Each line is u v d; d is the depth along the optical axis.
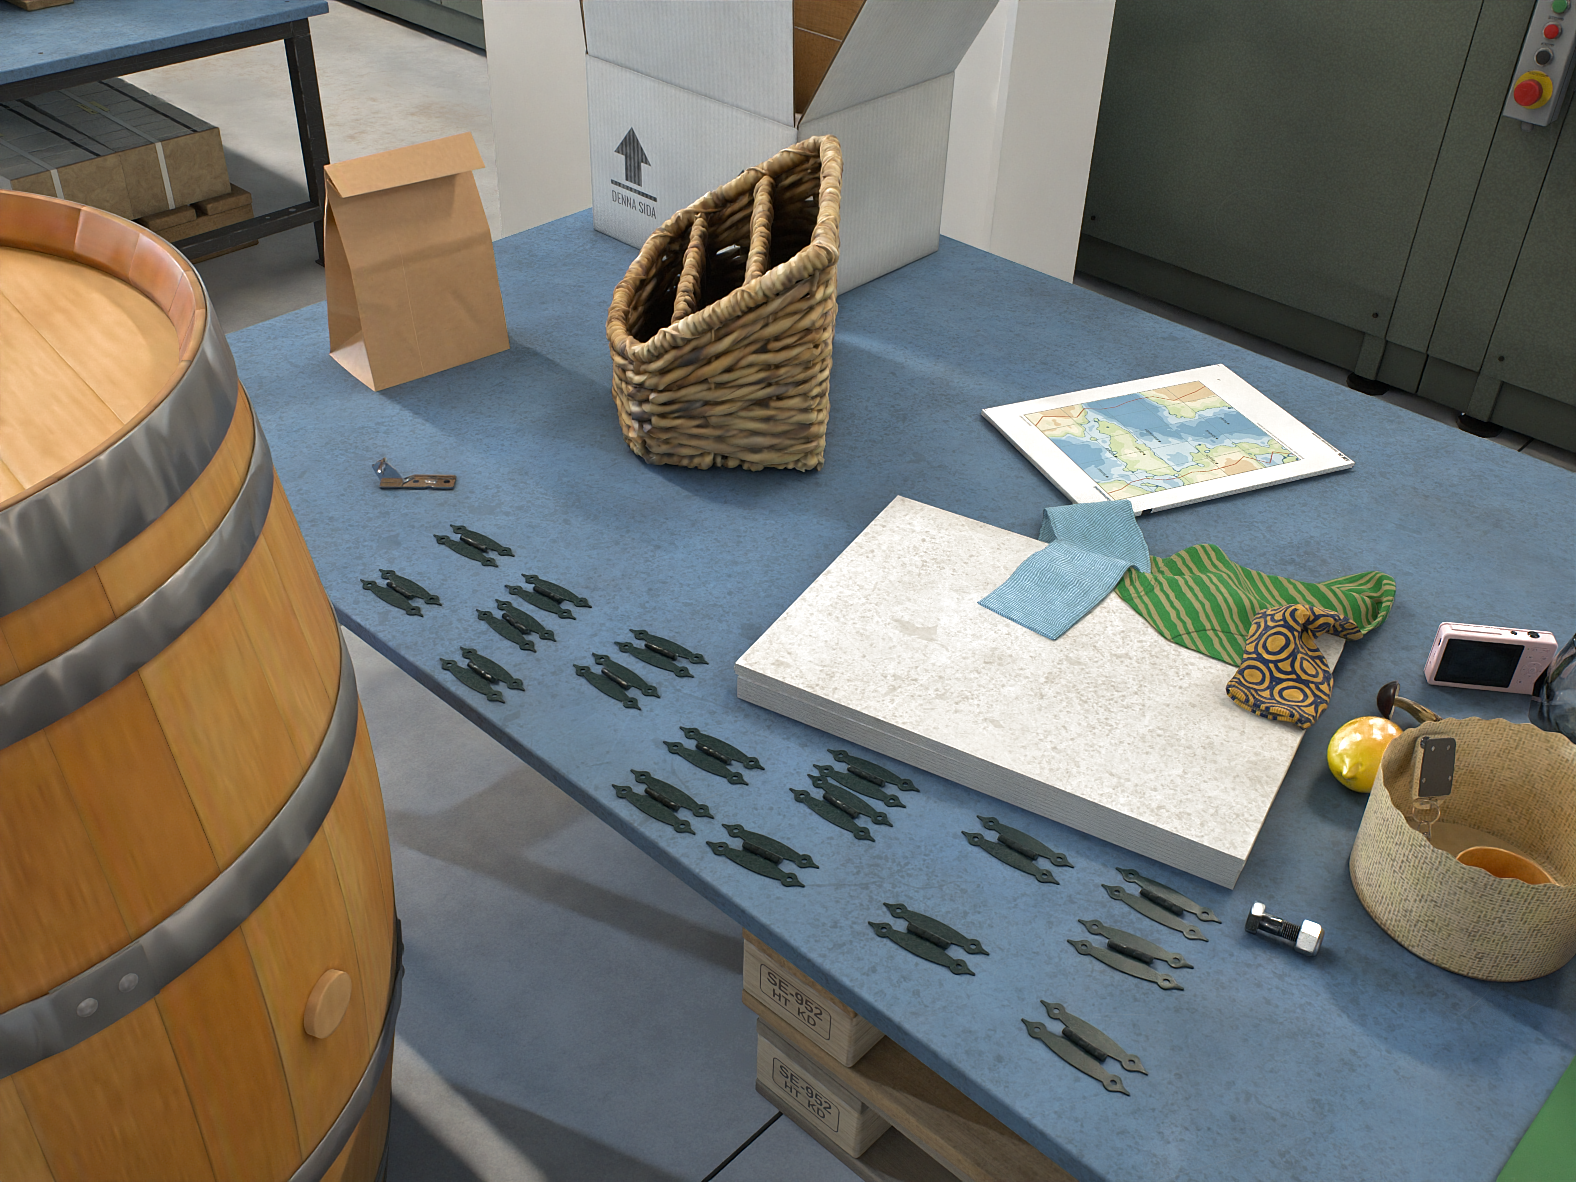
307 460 1.647
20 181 2.980
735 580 1.493
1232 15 2.838
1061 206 2.868
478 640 1.406
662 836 1.213
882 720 1.279
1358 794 1.274
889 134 1.939
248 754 1.028
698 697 1.350
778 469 1.659
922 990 1.098
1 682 0.859
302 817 1.090
